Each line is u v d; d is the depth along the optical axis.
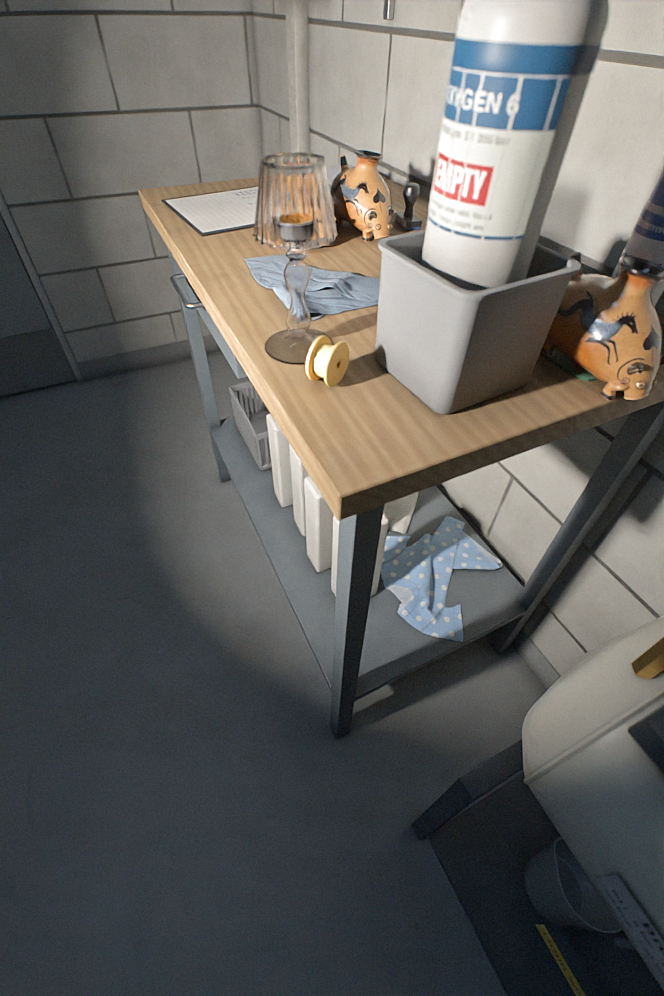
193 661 1.174
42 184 1.518
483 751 1.047
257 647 1.204
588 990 0.726
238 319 0.602
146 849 0.913
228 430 1.430
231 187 1.012
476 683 1.152
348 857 0.912
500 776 0.621
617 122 0.617
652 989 0.726
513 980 0.734
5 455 1.675
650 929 0.399
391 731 1.072
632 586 0.823
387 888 0.882
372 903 0.867
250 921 0.846
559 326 0.500
